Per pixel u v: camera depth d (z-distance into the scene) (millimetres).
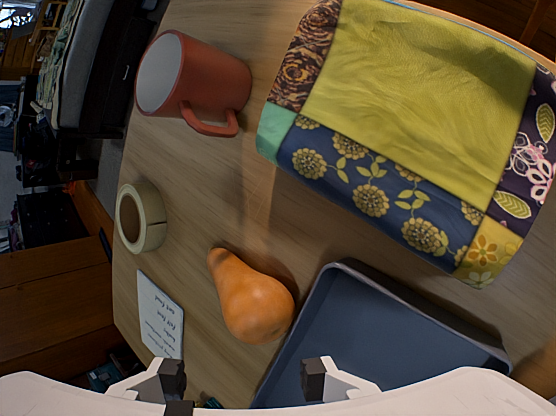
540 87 92
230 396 350
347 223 221
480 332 158
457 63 125
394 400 71
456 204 141
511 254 118
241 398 336
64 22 1301
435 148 145
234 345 321
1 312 1114
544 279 131
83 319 1530
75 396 59
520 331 143
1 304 1160
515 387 54
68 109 1383
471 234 132
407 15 131
